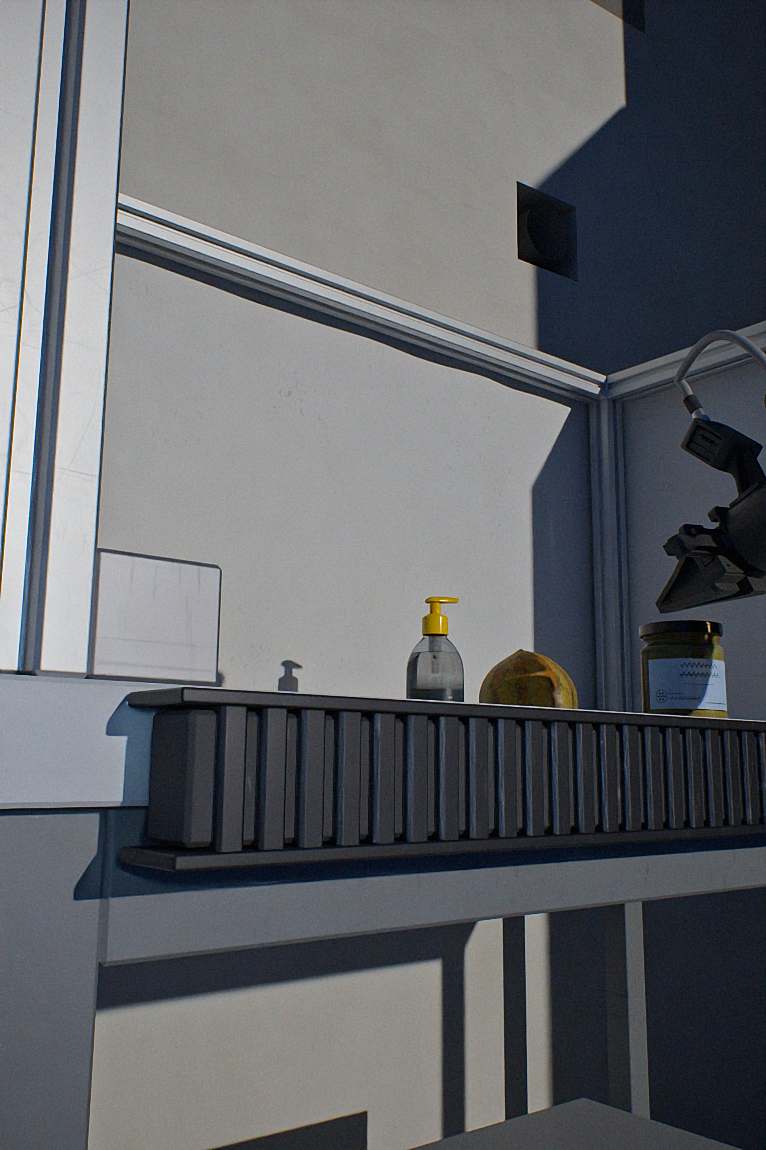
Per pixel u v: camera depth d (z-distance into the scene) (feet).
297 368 4.501
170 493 4.004
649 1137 3.755
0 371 0.878
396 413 4.834
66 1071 0.866
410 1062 5.074
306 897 1.038
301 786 0.900
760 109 8.228
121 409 3.918
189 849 0.860
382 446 4.741
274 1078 4.650
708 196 7.637
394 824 0.957
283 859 0.871
